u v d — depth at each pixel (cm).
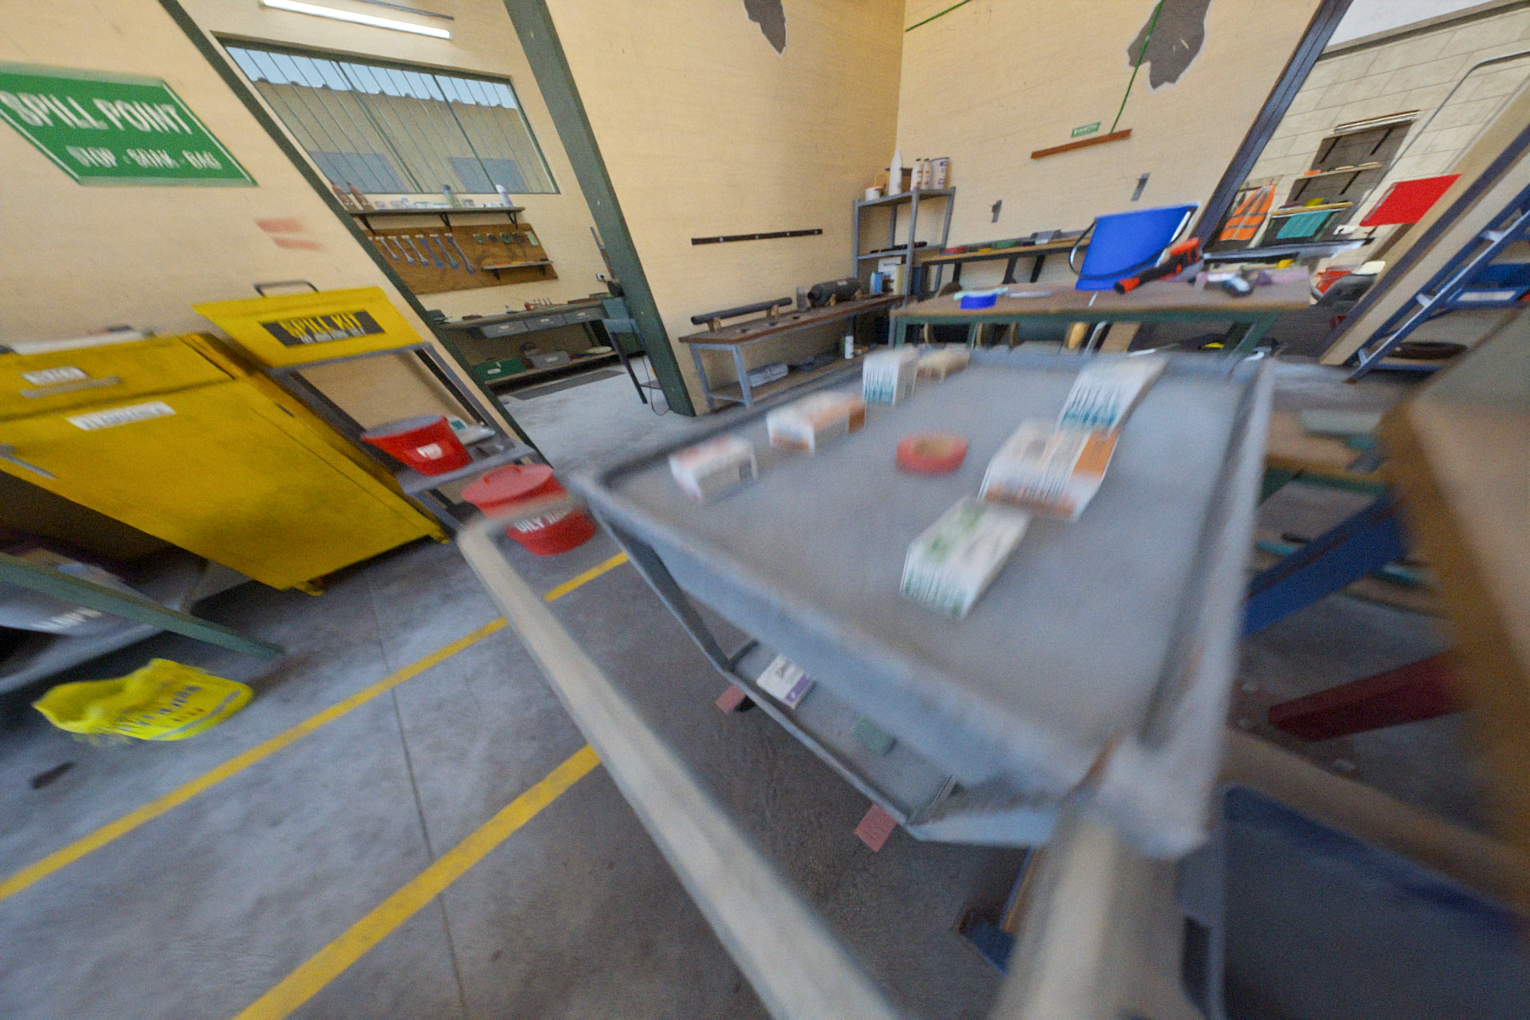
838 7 208.4
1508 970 39.0
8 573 82.0
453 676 105.9
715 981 55.1
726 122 198.0
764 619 35.3
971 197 274.7
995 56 225.6
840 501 32.1
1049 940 10.5
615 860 68.0
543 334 462.6
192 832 79.8
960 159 264.9
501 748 87.3
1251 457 27.1
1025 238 261.5
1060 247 221.5
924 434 41.5
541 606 22.9
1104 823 12.7
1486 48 336.6
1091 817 13.0
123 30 95.6
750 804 72.8
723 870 11.7
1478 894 38.3
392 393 160.8
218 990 60.0
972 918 54.3
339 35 284.1
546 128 380.8
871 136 263.3
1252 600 42.7
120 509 104.1
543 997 55.7
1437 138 373.2
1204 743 13.0
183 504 110.8
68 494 97.7
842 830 68.0
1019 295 142.4
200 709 97.8
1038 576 22.8
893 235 318.6
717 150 201.4
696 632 63.0
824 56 215.8
